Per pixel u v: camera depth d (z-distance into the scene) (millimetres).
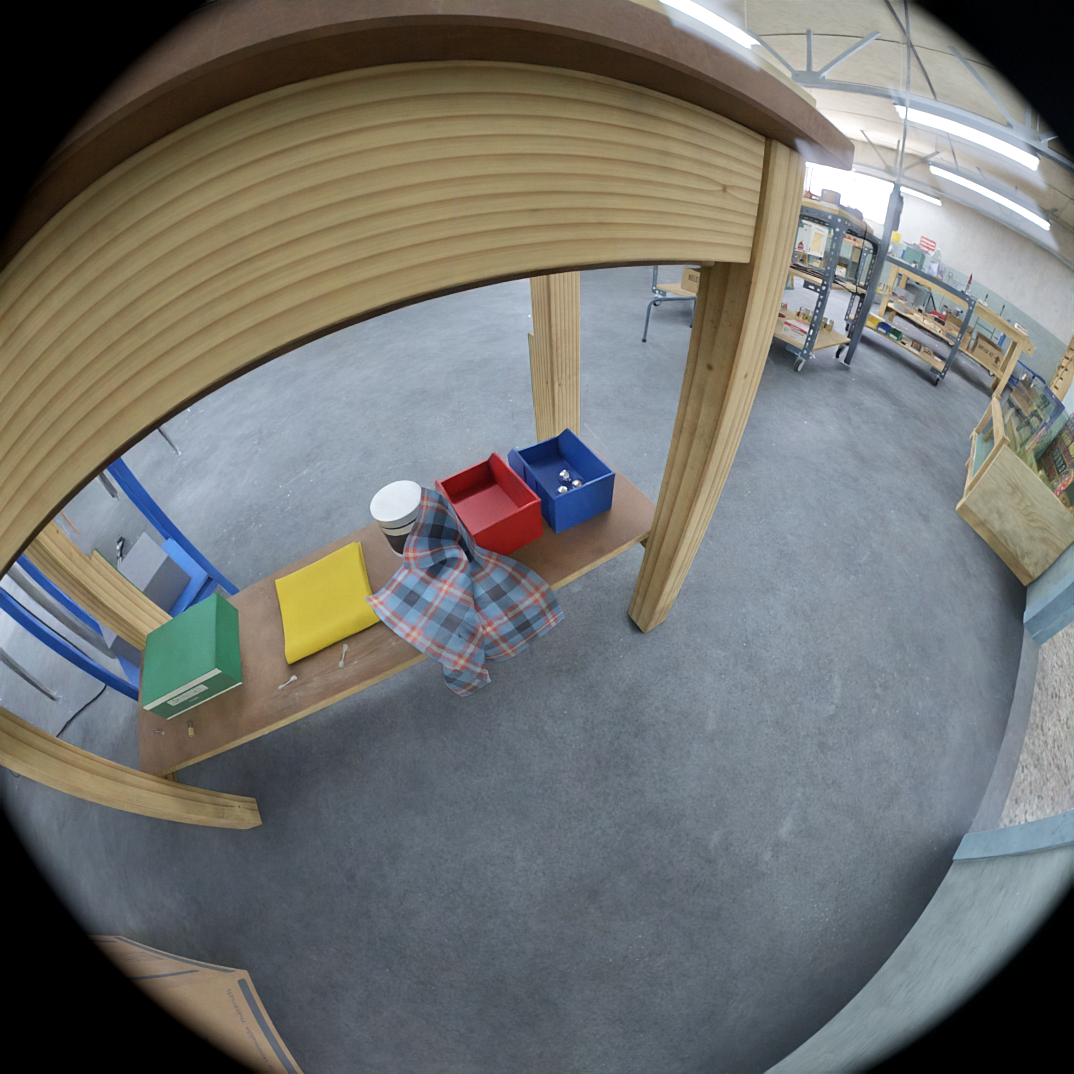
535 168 115
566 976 282
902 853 311
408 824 466
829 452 1109
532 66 74
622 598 772
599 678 658
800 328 1437
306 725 569
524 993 255
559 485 612
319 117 58
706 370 318
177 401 93
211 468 1189
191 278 70
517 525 494
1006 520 682
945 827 303
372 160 82
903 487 990
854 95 1286
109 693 480
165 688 290
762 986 210
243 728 329
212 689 340
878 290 1834
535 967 295
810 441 1150
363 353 1819
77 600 239
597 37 53
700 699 616
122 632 330
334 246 100
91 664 291
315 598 464
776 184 164
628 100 100
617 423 1200
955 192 1723
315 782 493
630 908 369
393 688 640
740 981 230
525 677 663
